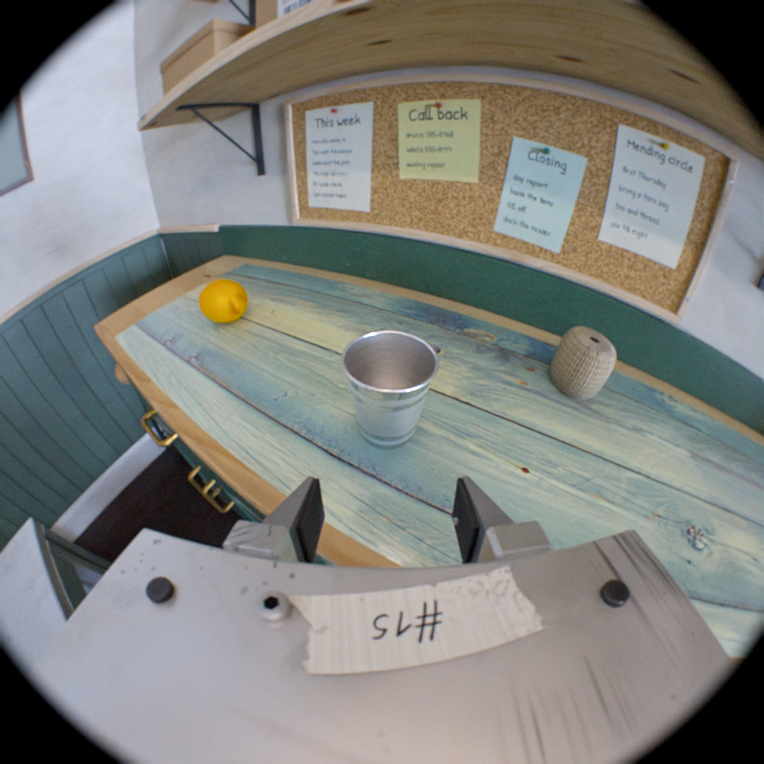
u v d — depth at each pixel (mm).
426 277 482
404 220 441
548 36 113
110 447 969
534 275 380
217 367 347
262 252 654
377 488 230
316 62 239
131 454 1082
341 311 451
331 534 201
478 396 311
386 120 338
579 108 201
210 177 597
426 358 236
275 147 463
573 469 235
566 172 268
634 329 327
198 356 366
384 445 251
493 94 245
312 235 548
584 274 336
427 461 250
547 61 163
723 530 143
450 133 312
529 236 353
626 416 282
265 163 499
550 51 139
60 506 726
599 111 189
